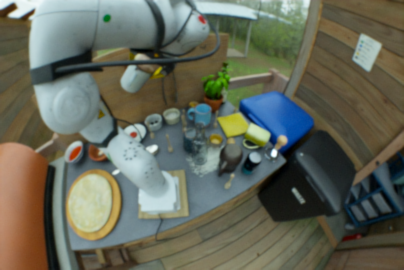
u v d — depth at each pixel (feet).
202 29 0.637
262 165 1.789
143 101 2.128
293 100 3.374
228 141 1.923
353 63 1.244
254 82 3.603
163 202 1.219
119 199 1.406
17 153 0.835
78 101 0.312
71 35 0.194
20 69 1.655
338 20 1.009
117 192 1.464
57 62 0.194
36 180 1.088
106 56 1.336
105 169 1.734
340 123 2.124
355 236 1.571
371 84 0.987
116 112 2.004
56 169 1.752
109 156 0.861
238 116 2.408
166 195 1.265
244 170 1.662
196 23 0.598
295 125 2.411
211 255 2.977
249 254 2.896
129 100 1.984
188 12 0.570
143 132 2.150
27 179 0.881
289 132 2.291
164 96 2.086
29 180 0.919
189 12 0.571
